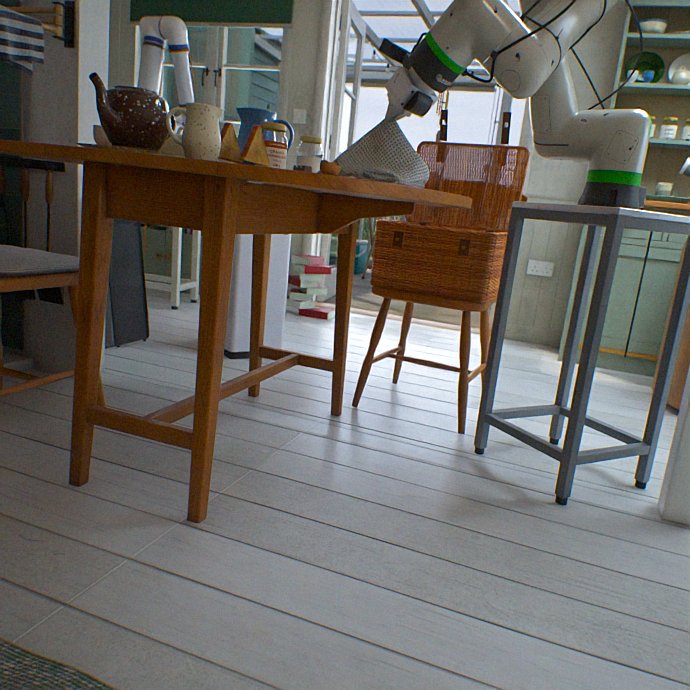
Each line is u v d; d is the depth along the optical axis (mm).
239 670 939
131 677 902
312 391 2319
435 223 2279
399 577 1216
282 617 1066
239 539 1286
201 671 928
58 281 1585
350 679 945
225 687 903
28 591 1060
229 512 1388
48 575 1109
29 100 2060
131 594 1083
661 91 3183
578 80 3433
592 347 1515
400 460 1772
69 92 1999
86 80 1995
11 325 2212
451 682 961
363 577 1202
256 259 2042
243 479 1551
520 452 1943
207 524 1330
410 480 1649
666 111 3278
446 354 3189
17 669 882
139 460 1598
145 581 1122
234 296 2575
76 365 1390
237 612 1066
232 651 976
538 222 3618
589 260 1908
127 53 4398
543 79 1193
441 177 2243
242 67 4215
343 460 1727
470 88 6177
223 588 1125
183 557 1205
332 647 1008
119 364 2397
